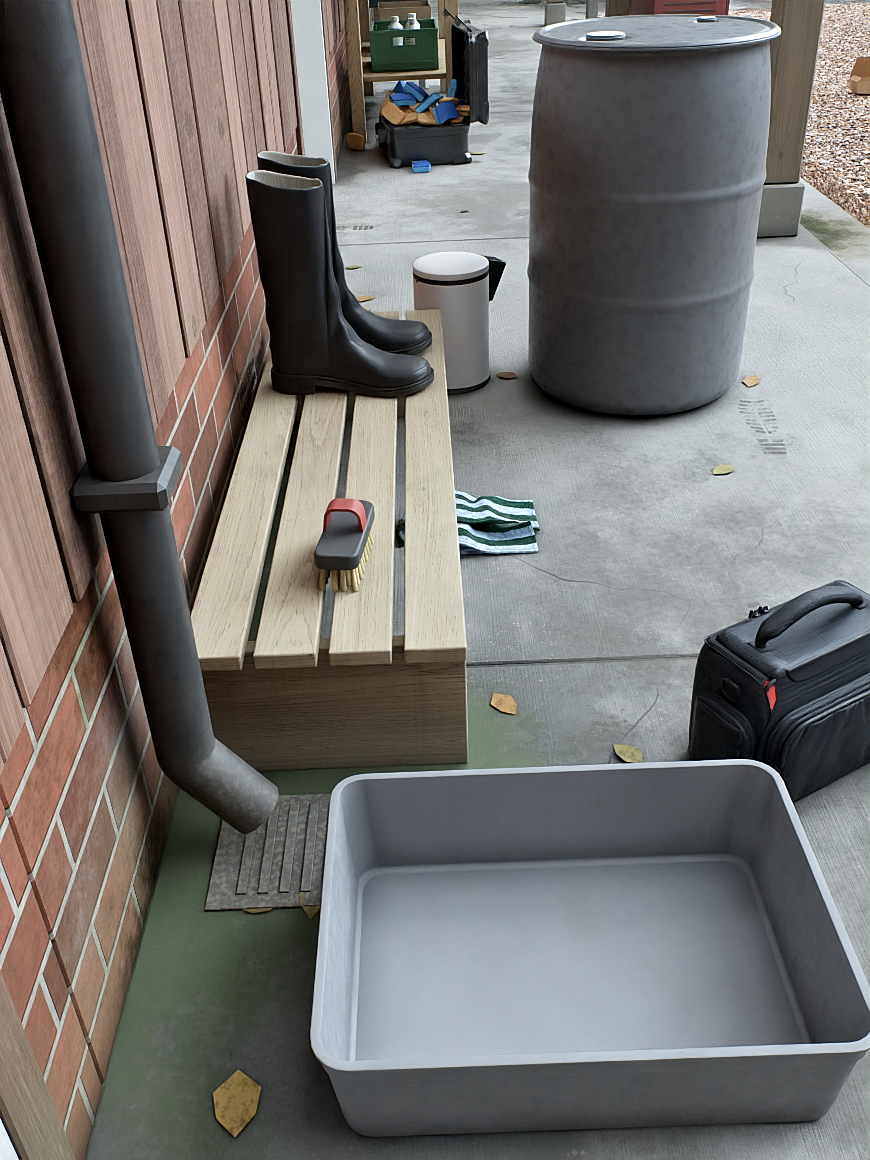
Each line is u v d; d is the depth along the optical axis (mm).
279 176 1787
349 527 1402
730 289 2168
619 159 1998
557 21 8368
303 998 1127
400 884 1246
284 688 1344
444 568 1413
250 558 1453
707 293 2139
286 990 1136
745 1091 955
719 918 1189
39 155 835
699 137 1968
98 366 930
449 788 1211
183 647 1111
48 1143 864
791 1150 974
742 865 1249
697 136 1966
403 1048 1071
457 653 1271
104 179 875
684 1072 932
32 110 817
